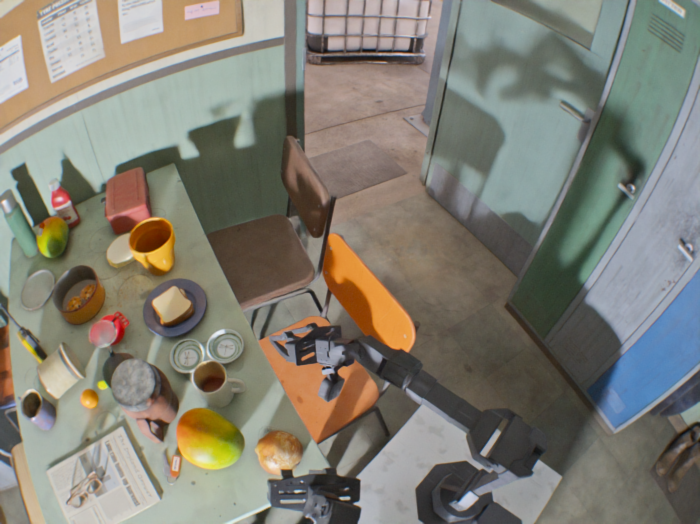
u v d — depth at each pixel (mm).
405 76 3658
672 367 1199
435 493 910
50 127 1063
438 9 5539
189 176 1594
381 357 713
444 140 2217
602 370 1565
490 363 1871
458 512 850
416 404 1733
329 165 2684
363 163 2721
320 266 1538
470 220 2327
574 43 1273
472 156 2092
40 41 808
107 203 1213
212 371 931
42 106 975
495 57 1650
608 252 1362
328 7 3259
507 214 2059
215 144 1559
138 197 1231
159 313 1036
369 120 3080
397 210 2461
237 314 1092
